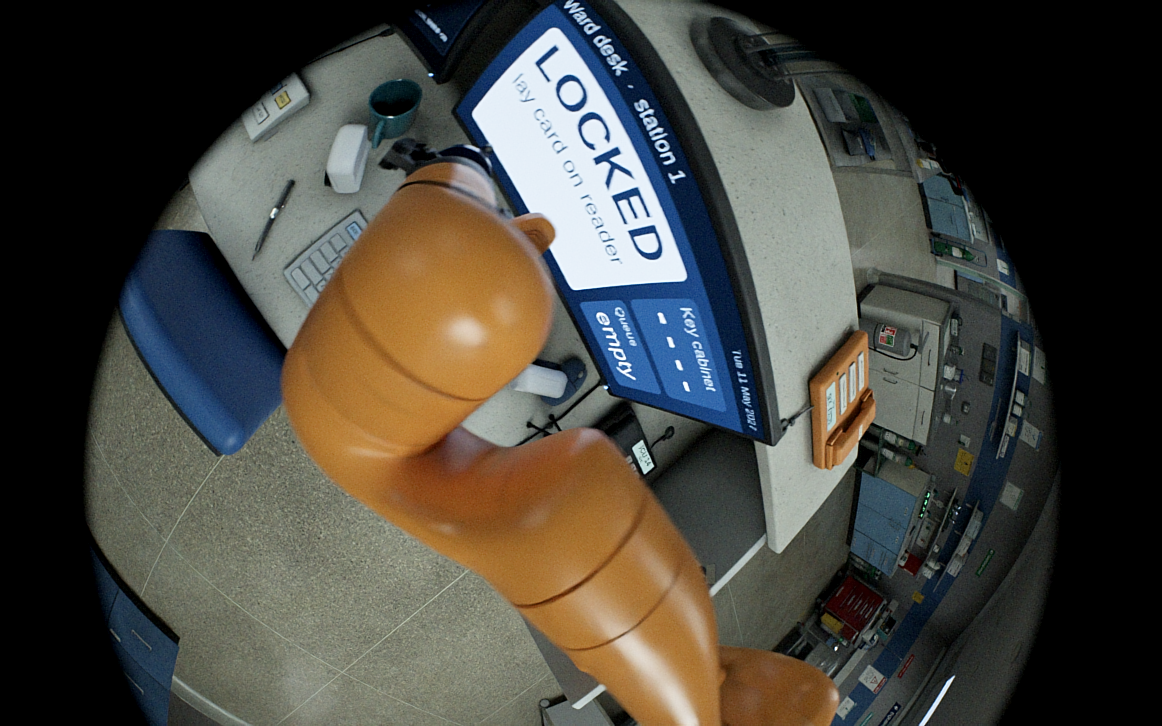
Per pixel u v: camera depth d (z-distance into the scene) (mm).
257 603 1227
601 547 111
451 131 418
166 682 730
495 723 2338
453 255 74
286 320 440
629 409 774
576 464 112
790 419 512
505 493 115
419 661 1781
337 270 83
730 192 309
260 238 351
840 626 4384
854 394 539
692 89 233
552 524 107
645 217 293
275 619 1296
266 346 433
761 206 333
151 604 894
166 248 203
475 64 357
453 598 1718
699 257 285
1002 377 1539
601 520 111
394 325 79
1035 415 1255
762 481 589
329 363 87
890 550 3640
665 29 179
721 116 260
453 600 1723
